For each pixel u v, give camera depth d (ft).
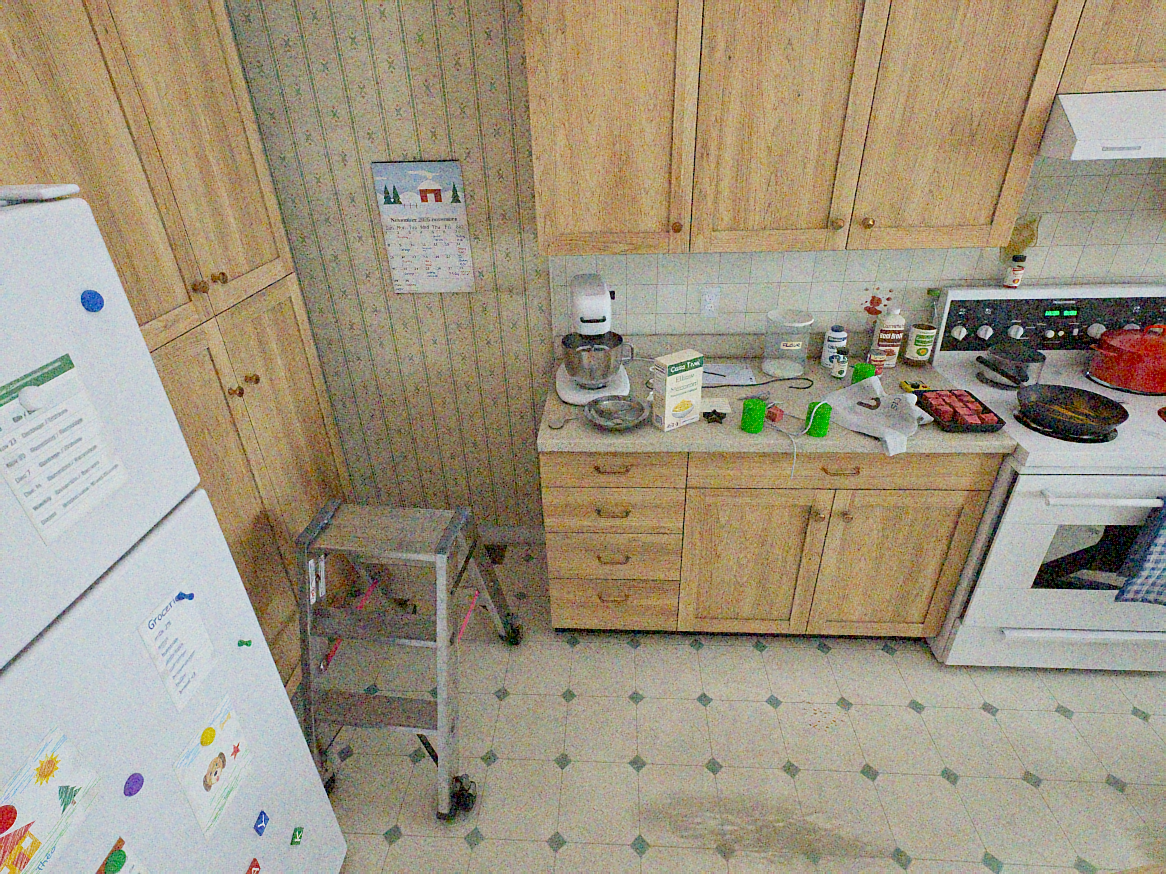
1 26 3.494
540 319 7.410
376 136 6.511
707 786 5.879
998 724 6.358
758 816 5.628
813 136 5.374
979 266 6.812
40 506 2.508
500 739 6.366
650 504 6.261
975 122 5.256
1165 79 5.017
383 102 6.348
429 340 7.626
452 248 7.025
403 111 6.379
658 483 6.128
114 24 4.243
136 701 3.009
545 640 7.486
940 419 5.747
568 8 5.017
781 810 5.668
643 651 7.296
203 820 3.494
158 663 3.146
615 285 7.142
